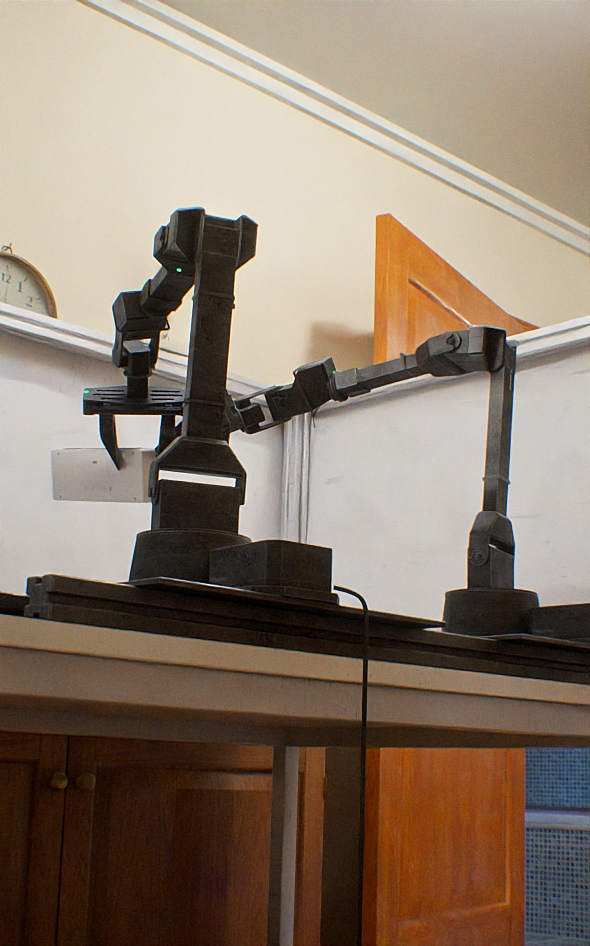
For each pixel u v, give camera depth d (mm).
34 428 2351
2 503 2282
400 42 3509
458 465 2474
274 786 2601
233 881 2671
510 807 3734
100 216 3187
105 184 3212
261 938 2700
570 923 4850
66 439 2401
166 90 3399
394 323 3330
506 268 4356
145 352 1775
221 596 1182
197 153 3445
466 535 2429
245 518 2682
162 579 1114
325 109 3797
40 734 2405
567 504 2277
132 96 3314
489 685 1433
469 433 2469
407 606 2505
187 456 1388
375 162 3957
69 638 1061
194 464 1390
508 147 4081
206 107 3492
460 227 4210
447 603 1718
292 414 1946
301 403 1935
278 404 1949
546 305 4492
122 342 1754
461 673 1402
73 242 3119
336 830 3442
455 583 2426
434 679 1370
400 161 4042
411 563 2517
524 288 4413
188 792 2624
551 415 2338
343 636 1311
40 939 2339
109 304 3168
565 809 5190
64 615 1075
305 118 3764
